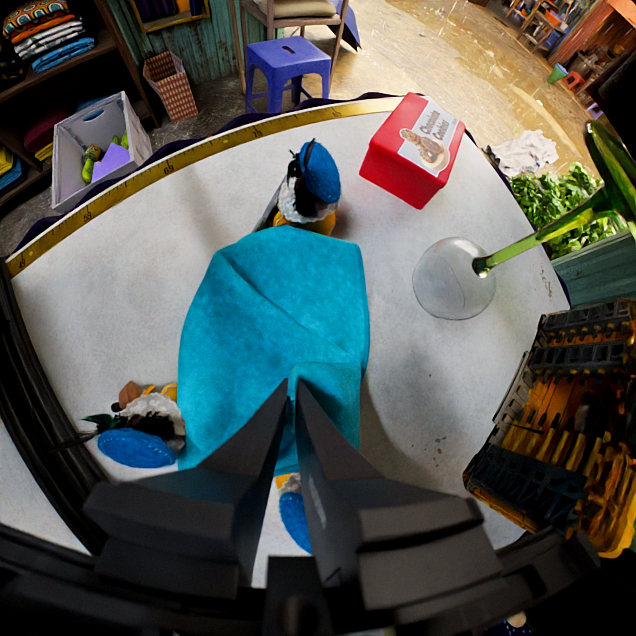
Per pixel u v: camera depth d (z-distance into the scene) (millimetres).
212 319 158
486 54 2028
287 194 175
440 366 207
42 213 855
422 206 224
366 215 220
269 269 175
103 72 738
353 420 129
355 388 138
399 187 215
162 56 846
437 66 1629
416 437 193
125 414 129
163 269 183
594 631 116
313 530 63
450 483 190
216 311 156
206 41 900
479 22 2424
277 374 172
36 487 124
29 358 137
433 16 2059
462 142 269
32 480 125
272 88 787
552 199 916
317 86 1271
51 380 147
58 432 126
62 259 166
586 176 1059
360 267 200
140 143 851
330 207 174
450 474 192
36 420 122
